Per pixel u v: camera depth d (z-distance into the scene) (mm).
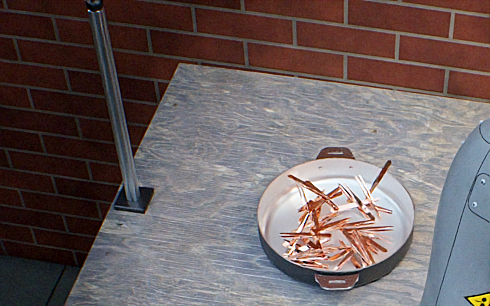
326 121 2111
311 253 1840
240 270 1838
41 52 2354
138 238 1872
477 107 2171
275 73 2307
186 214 1918
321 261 1861
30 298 2870
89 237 2844
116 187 2671
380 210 1950
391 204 1965
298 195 1965
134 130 2505
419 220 1947
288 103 2140
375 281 1842
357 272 1788
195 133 2064
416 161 2051
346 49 2228
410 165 2042
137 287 1798
